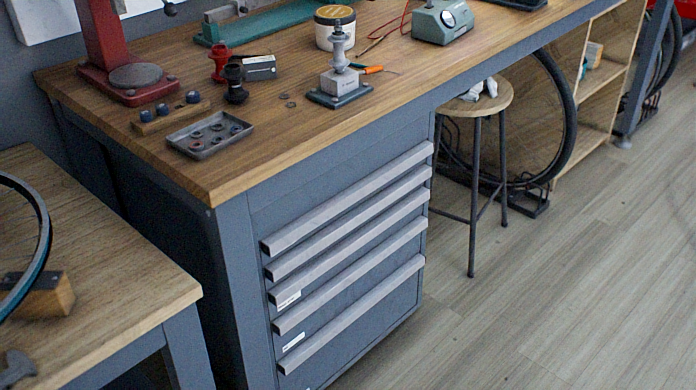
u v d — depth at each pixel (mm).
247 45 1536
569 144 2160
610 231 2313
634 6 2438
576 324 1947
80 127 1418
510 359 1841
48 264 1128
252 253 1194
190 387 1192
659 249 2227
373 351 1874
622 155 2733
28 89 1458
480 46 1503
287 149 1134
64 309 1011
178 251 1537
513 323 1955
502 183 2206
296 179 1203
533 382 1774
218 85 1356
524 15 1666
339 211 1357
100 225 1217
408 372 1809
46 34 1384
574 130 2129
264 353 1364
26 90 1456
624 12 2475
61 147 1576
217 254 1156
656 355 1846
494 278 2120
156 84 1310
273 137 1170
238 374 1381
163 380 1804
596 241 2268
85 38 1362
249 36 1548
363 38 1559
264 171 1107
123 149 1282
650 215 2386
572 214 2400
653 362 1826
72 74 1413
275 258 1307
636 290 2063
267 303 1349
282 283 1351
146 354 1071
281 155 1122
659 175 2603
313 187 1296
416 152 1506
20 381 920
